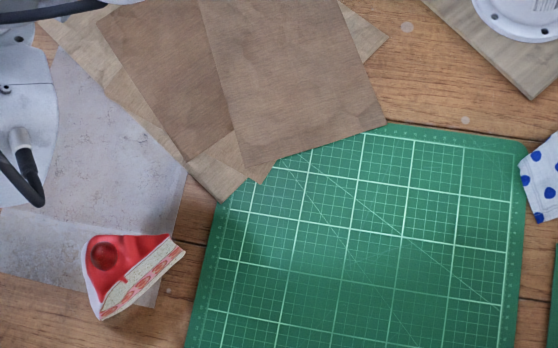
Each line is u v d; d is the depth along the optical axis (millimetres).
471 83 598
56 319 563
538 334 506
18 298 575
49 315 566
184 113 620
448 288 527
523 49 594
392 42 625
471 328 512
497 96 589
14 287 580
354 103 602
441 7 623
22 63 320
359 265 545
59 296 571
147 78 641
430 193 560
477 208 549
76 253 584
